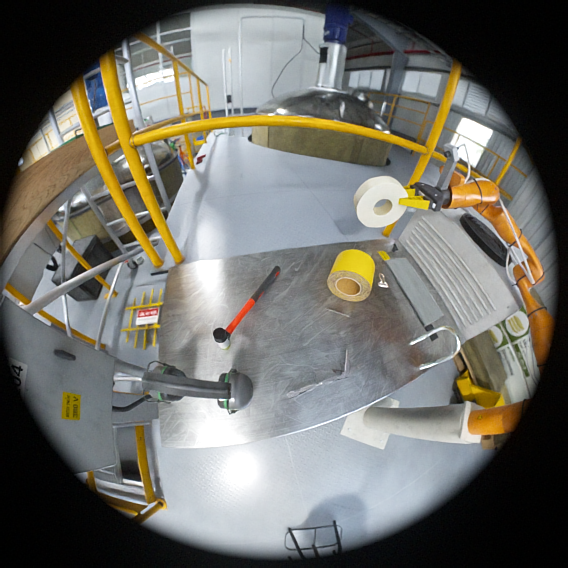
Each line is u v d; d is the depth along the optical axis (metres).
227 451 0.775
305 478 0.682
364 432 0.842
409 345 0.463
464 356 0.985
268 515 0.512
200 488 0.592
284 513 0.523
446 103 0.315
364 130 0.435
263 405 0.370
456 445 0.637
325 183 1.303
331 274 0.509
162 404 0.342
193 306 0.523
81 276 0.350
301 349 0.462
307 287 0.587
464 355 0.988
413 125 3.428
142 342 1.148
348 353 0.445
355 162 1.847
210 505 0.522
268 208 1.013
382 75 3.337
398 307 0.549
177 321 0.489
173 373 0.326
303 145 1.776
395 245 0.708
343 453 0.775
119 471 0.520
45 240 0.593
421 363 0.424
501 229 0.265
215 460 0.729
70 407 0.139
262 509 0.539
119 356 1.046
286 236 0.861
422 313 0.524
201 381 0.240
